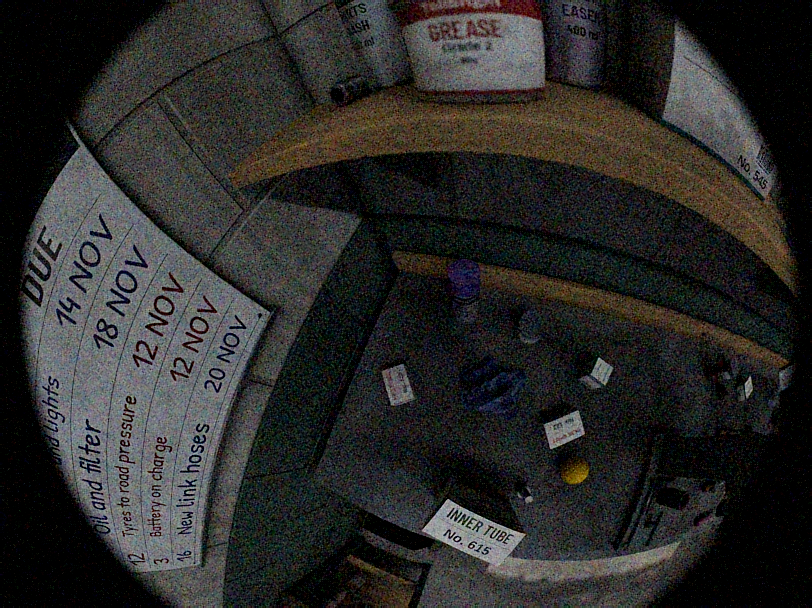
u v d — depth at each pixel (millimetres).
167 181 135
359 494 422
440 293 638
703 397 245
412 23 59
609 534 203
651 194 198
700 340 318
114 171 64
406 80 171
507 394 440
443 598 587
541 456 379
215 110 148
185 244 183
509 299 579
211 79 115
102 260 77
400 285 683
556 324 512
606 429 354
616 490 265
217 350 239
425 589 654
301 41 164
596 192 260
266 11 94
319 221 398
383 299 723
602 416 373
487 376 470
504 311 567
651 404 330
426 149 108
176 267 170
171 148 121
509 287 566
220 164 192
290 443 415
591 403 397
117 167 66
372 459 463
